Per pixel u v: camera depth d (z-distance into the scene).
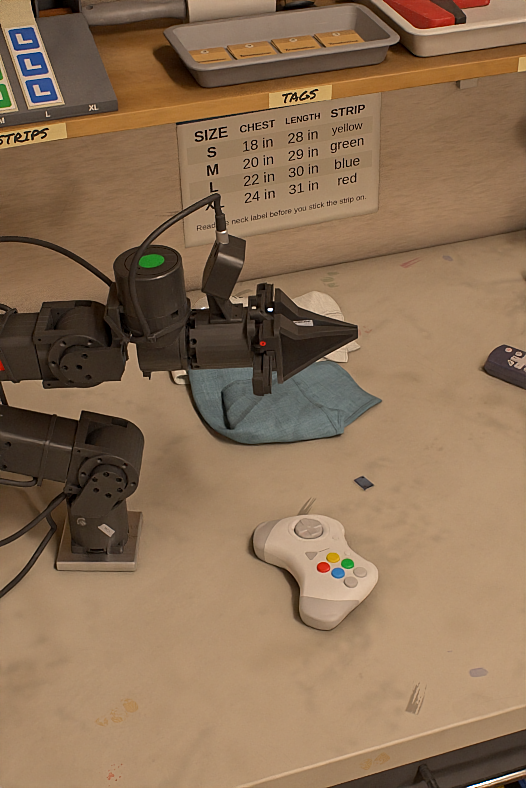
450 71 1.386
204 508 1.415
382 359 1.640
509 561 1.346
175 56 1.407
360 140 1.731
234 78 1.335
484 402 1.566
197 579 1.327
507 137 1.808
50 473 1.279
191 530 1.387
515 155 1.830
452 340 1.673
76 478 1.286
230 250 1.140
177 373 1.595
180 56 1.333
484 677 1.221
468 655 1.243
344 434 1.518
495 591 1.311
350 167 1.749
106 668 1.233
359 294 1.764
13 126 1.267
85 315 1.201
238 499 1.427
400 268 1.818
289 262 1.808
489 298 1.754
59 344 1.181
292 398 1.530
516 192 1.868
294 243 1.792
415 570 1.336
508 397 1.574
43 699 1.203
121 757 1.150
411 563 1.344
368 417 1.544
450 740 1.187
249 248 1.773
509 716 1.196
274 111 1.665
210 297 1.180
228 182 1.701
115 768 1.140
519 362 1.594
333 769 1.153
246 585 1.320
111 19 1.429
